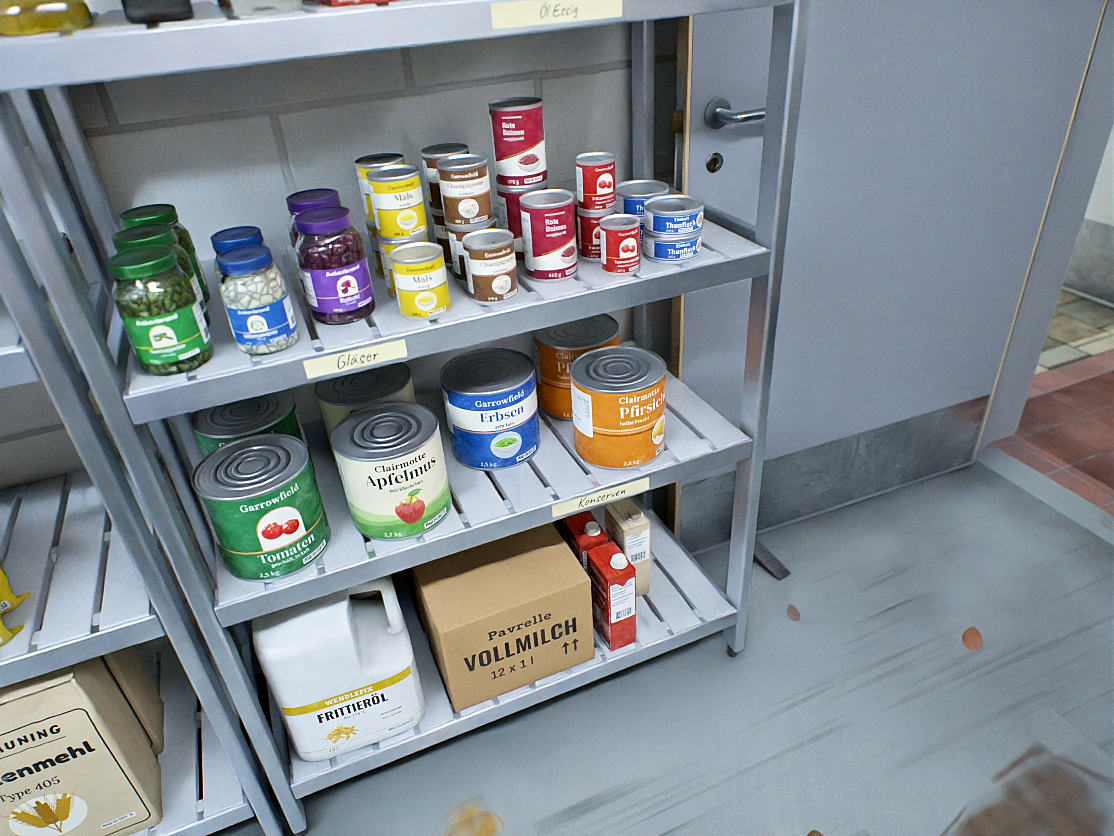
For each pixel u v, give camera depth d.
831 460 1.915
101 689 1.126
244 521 1.023
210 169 1.205
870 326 1.736
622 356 1.279
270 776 1.242
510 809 1.383
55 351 0.815
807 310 1.643
